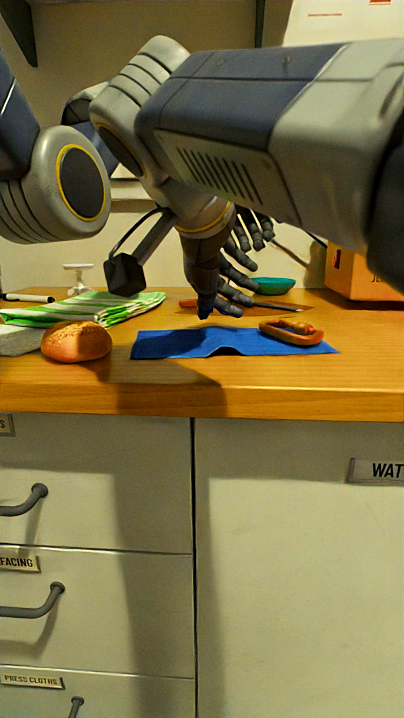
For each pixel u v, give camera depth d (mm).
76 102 376
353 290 637
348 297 648
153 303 659
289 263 916
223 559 436
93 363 389
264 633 471
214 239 347
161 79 229
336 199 129
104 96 233
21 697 546
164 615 472
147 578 453
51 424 392
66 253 943
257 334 494
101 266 948
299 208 160
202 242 347
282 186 154
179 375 356
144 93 228
